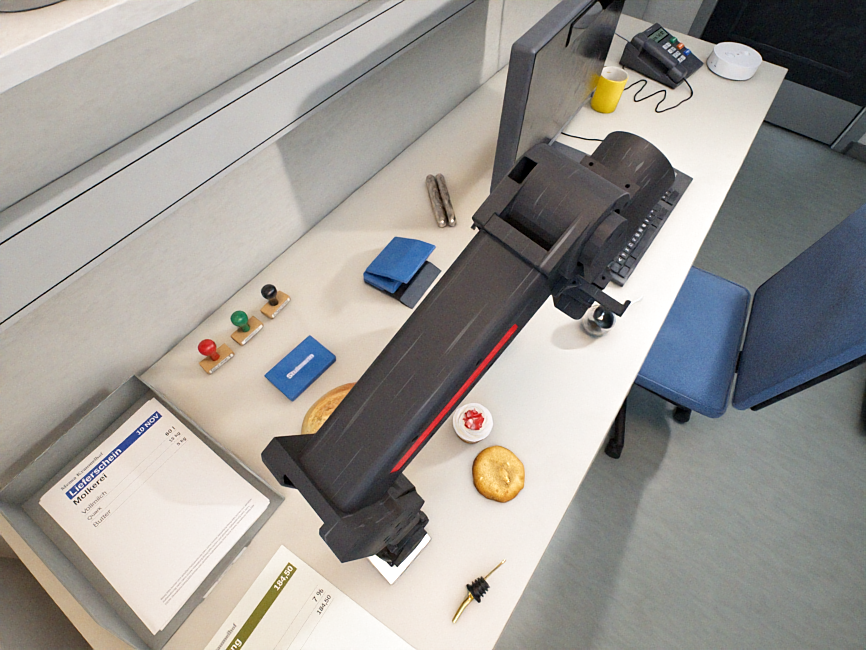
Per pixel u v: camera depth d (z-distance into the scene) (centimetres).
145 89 57.5
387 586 64.0
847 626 123.8
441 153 114.9
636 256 95.5
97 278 65.0
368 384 27.1
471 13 109.3
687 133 122.2
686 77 135.1
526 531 68.3
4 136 48.0
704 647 121.2
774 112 244.3
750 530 137.3
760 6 217.2
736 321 122.9
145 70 56.3
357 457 26.5
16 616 65.1
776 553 133.9
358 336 85.9
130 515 67.5
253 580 64.0
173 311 79.9
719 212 211.4
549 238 25.3
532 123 83.2
